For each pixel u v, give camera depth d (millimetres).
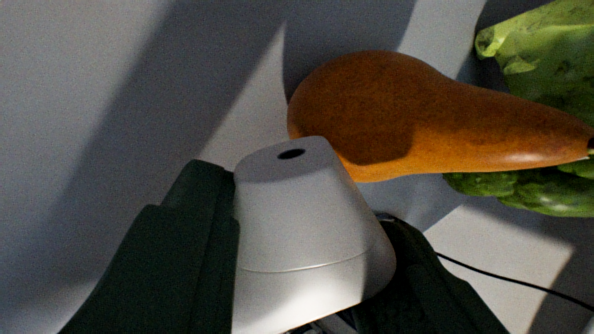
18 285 115
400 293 75
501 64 201
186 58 111
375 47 162
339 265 66
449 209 334
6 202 100
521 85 198
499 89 273
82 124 101
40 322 127
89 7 90
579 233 457
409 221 287
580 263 492
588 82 176
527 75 192
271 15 121
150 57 104
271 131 148
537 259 545
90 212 115
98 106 101
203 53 113
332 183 60
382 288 73
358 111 102
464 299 66
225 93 126
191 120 123
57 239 113
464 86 94
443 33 190
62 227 112
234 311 74
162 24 101
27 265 113
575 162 165
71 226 114
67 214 111
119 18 94
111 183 115
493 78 257
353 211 64
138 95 107
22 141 94
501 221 554
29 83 90
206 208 54
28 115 92
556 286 558
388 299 77
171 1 99
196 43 110
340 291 70
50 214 108
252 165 69
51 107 94
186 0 102
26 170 98
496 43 195
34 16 86
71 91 95
